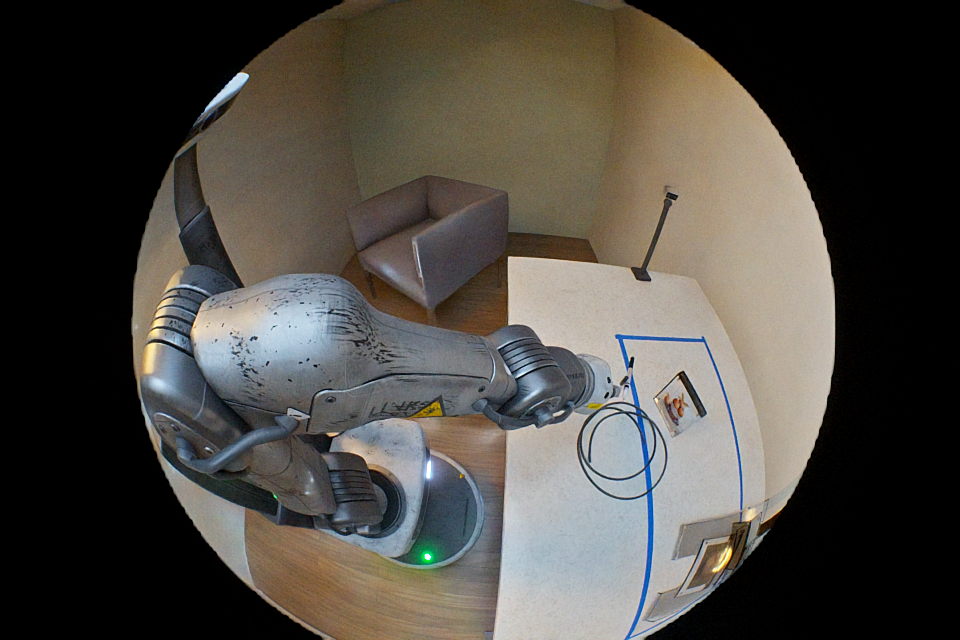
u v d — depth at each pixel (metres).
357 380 0.090
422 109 1.590
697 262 0.857
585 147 1.738
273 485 0.130
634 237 1.467
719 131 0.466
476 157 1.926
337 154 1.641
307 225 1.520
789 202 0.229
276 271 1.279
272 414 0.075
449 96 1.504
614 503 0.349
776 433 0.315
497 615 0.216
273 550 0.605
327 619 0.351
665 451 0.398
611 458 0.409
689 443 0.401
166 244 0.349
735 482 0.299
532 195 2.155
